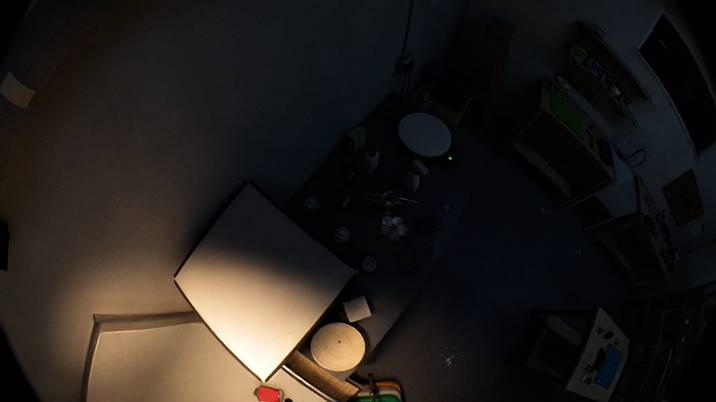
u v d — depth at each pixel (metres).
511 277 1.540
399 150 1.135
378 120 1.215
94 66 0.120
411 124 1.125
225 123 0.470
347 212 1.009
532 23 1.070
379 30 0.744
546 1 0.797
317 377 1.041
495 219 1.753
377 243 0.953
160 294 0.506
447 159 1.068
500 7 1.166
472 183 1.060
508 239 1.675
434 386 1.218
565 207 1.717
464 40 1.724
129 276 0.361
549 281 1.482
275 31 0.409
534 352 1.062
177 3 0.184
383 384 1.190
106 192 0.244
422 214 1.001
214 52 0.323
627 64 0.522
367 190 1.049
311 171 1.052
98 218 0.237
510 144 1.756
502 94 1.923
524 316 1.384
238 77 0.418
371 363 1.332
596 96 1.024
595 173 1.332
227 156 0.541
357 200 1.030
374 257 0.929
